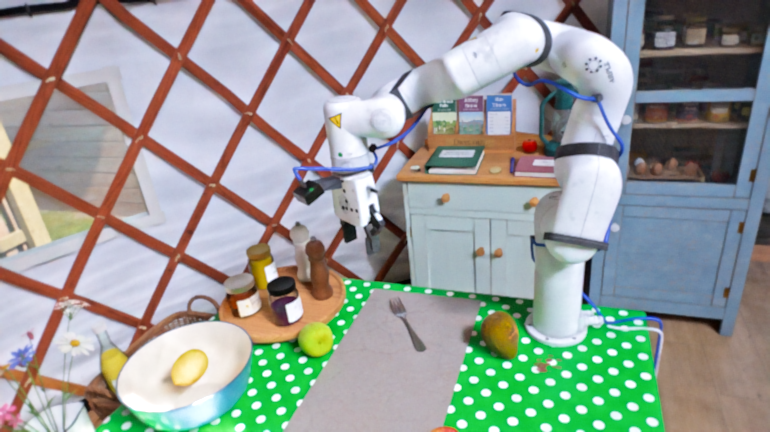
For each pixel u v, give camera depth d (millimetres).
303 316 1163
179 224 2059
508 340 987
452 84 856
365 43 2135
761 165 1761
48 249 1779
